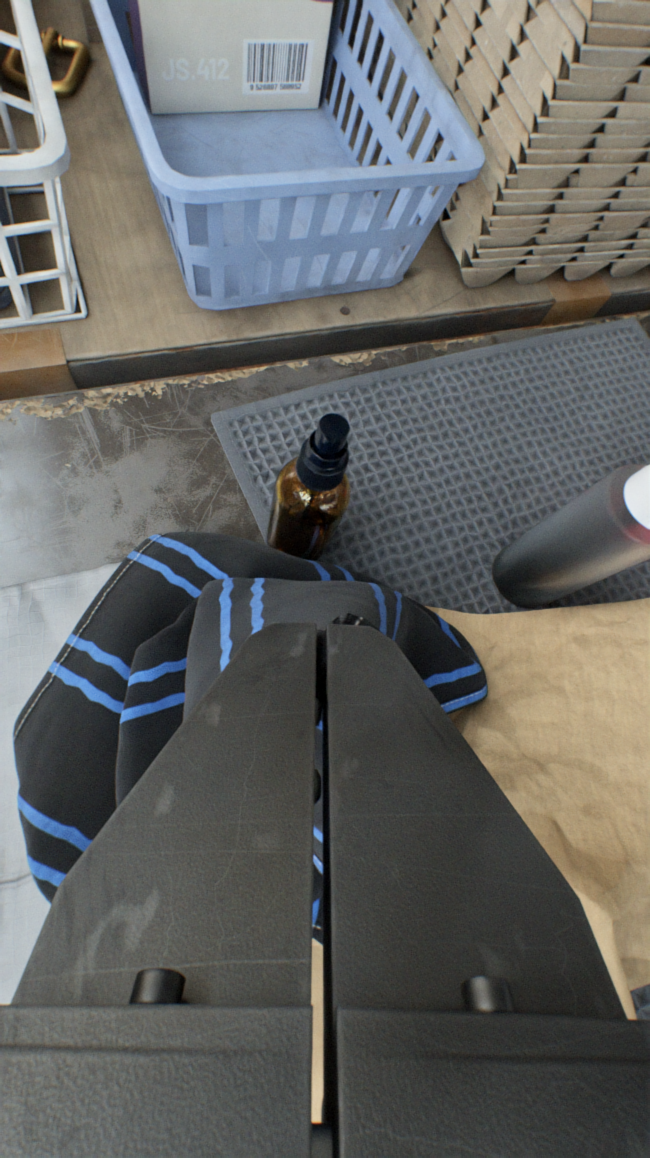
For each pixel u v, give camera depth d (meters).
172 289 0.367
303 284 0.370
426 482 0.344
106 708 0.245
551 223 0.371
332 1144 0.051
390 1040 0.050
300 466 0.223
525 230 0.371
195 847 0.072
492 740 0.254
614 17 0.260
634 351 0.422
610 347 0.419
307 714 0.093
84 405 0.324
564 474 0.366
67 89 0.411
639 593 0.342
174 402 0.336
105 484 0.309
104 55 0.442
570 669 0.263
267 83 0.427
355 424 0.351
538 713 0.255
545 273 0.421
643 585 0.345
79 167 0.393
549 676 0.265
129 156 0.405
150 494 0.311
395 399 0.364
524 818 0.227
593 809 0.229
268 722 0.091
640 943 0.259
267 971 0.060
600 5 0.254
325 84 0.448
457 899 0.068
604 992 0.060
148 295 0.362
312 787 0.081
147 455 0.320
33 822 0.223
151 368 0.360
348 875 0.069
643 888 0.210
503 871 0.071
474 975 0.061
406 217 0.339
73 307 0.340
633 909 0.258
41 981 0.058
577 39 0.268
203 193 0.270
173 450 0.324
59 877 0.218
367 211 0.424
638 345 0.425
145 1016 0.051
